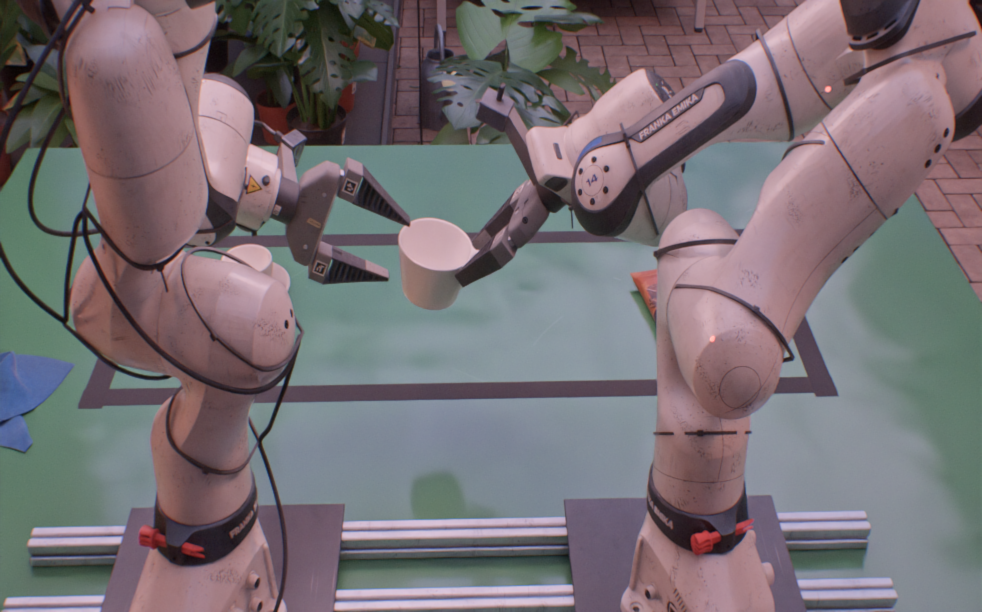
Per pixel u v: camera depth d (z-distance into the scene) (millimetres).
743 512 1356
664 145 1366
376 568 1526
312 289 2028
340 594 1446
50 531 1525
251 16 2863
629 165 1383
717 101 1341
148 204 1106
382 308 1986
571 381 1835
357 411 1773
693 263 1255
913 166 1160
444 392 1811
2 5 2929
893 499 1637
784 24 1348
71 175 2334
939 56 1192
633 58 5181
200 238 1432
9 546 1549
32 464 1673
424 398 1799
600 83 3274
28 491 1630
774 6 5690
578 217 1434
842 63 1302
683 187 1491
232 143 1446
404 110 4751
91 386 1812
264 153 1571
